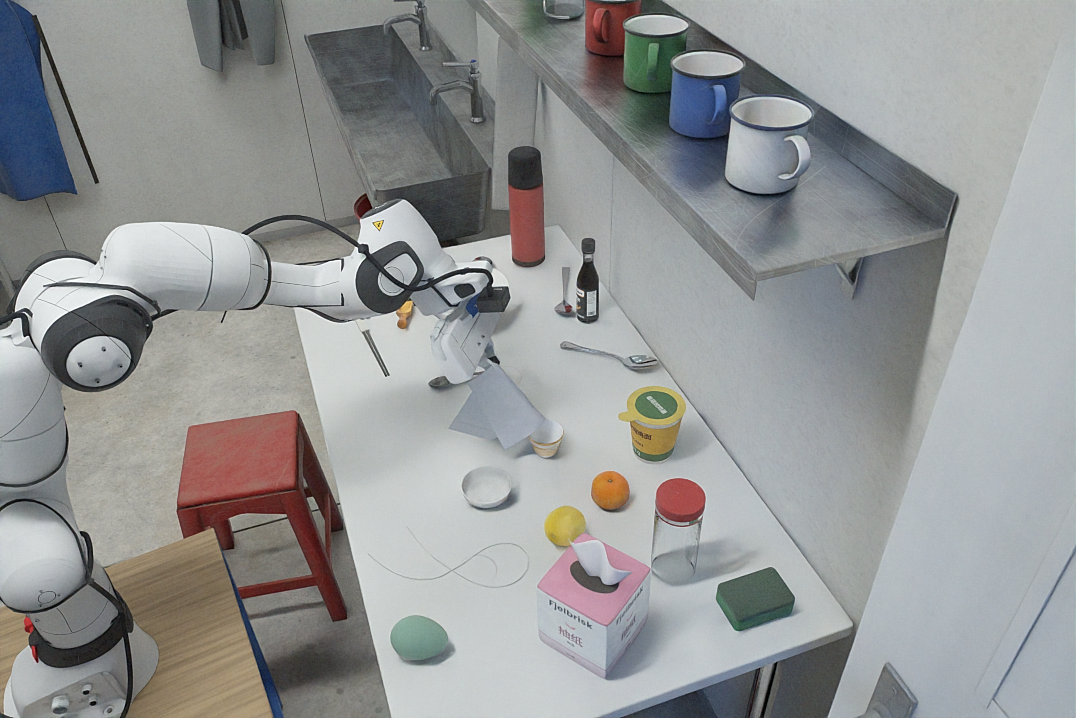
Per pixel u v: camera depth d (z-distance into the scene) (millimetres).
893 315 1024
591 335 1795
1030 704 664
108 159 3157
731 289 1386
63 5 2831
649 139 1080
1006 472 632
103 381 1024
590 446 1549
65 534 1145
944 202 893
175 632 1451
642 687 1190
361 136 2826
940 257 928
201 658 1412
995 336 612
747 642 1239
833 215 928
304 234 3579
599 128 1149
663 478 1485
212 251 1094
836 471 1218
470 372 1352
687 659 1221
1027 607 640
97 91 3013
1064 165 527
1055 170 534
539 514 1431
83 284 1032
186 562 1562
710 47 1260
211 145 3250
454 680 1206
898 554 781
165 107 3118
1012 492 631
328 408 1645
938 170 902
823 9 1016
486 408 1452
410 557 1371
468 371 1348
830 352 1164
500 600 1305
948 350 950
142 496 2489
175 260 1063
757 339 1344
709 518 1415
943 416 682
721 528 1399
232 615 1473
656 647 1237
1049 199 543
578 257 2024
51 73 2934
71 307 1010
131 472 2563
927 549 740
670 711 1948
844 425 1173
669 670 1209
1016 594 651
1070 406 564
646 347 1760
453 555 1371
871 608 843
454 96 2587
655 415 1450
